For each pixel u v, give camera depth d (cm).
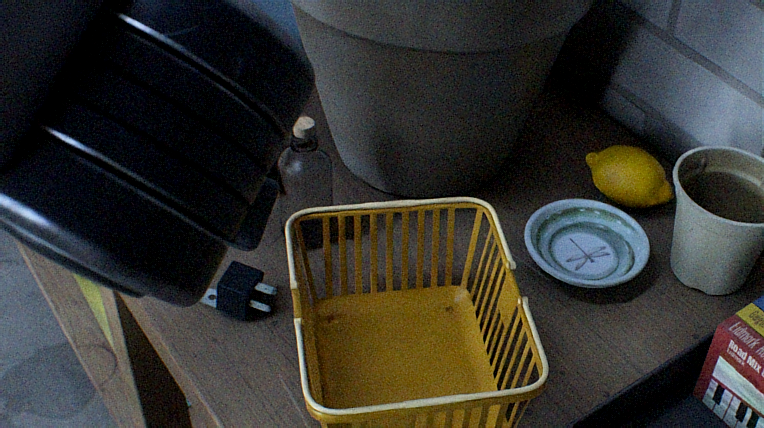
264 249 70.4
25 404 138.3
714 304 73.4
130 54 16.8
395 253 72.3
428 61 64.1
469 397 52.8
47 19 15.6
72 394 141.4
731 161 74.7
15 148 16.1
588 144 86.4
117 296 82.5
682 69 81.6
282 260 69.8
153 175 17.1
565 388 65.1
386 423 60.2
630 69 86.4
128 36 16.8
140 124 16.8
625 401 60.6
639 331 70.1
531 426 62.3
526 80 69.9
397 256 72.1
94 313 125.5
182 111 17.3
